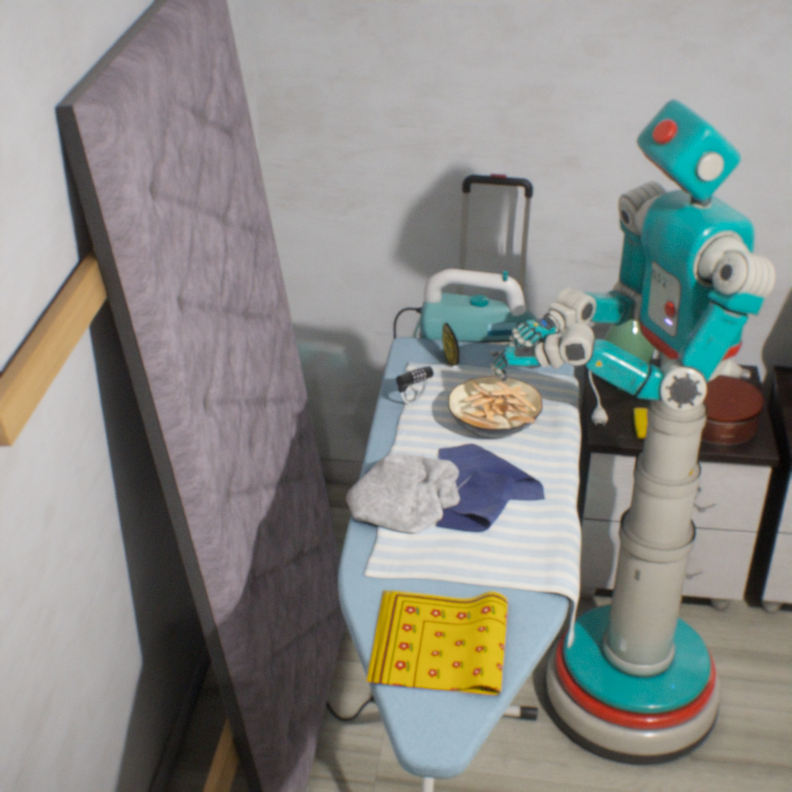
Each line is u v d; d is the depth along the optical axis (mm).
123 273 2044
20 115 1790
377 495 2244
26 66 1795
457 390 2507
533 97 3084
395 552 2171
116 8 2133
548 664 3082
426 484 2248
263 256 2660
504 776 2904
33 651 2020
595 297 2571
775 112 3018
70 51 1950
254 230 2627
